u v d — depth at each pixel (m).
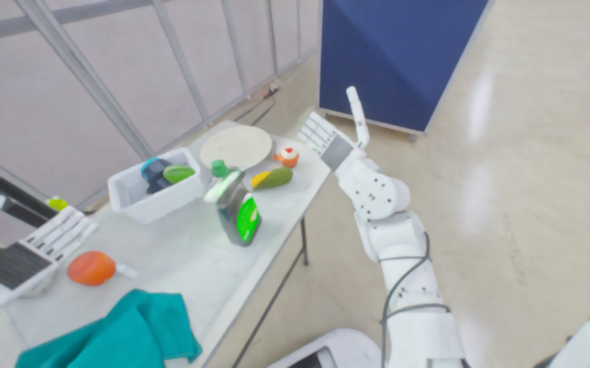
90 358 0.404
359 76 1.729
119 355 0.413
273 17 2.595
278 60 2.972
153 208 0.603
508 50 3.316
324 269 1.236
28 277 0.363
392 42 1.464
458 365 0.271
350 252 1.295
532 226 1.341
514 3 5.388
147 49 1.589
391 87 1.660
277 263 1.275
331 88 1.925
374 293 1.137
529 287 1.115
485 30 4.052
